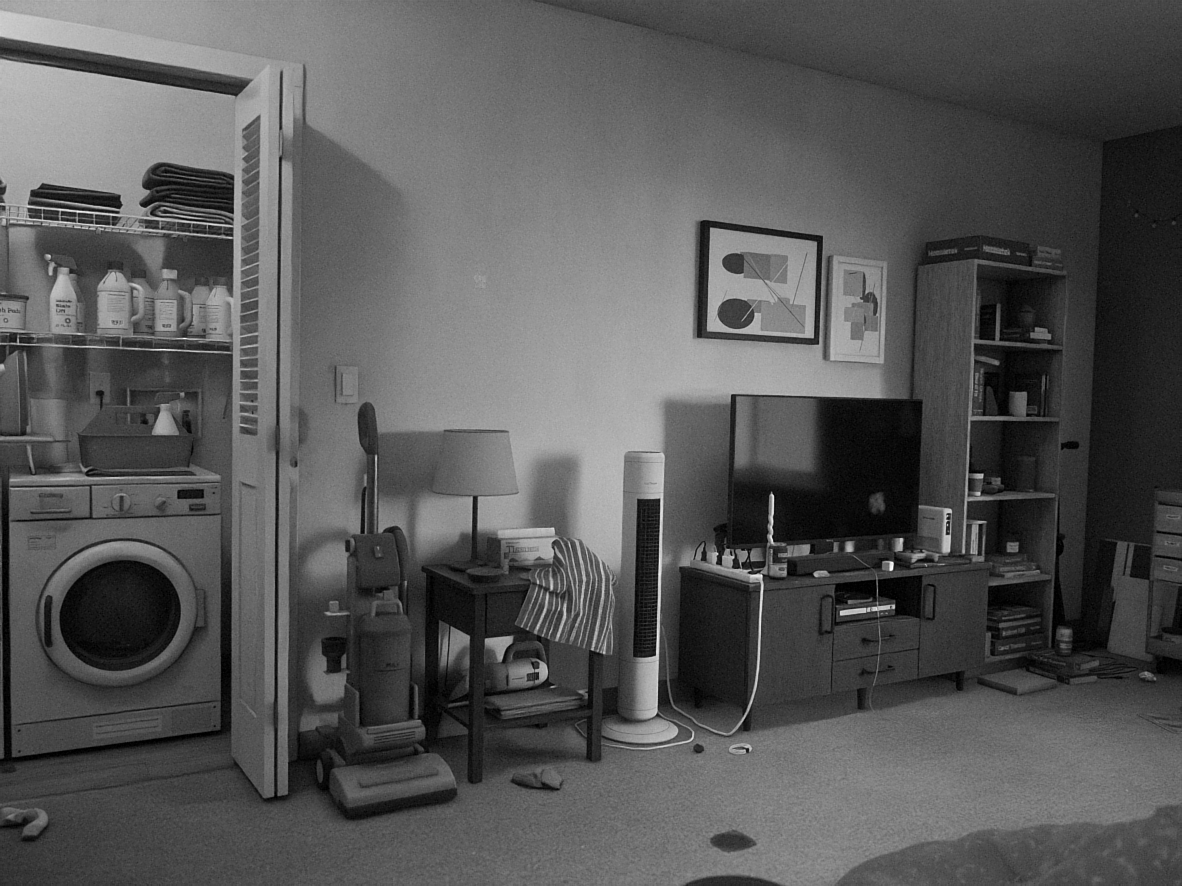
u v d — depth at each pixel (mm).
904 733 3482
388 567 2895
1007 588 4616
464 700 3199
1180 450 4617
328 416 3095
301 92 2981
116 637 3495
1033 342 4280
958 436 4124
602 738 3364
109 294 3399
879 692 3973
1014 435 4580
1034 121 4618
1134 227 4798
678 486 3767
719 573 3537
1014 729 3548
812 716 3651
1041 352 4458
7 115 3518
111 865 2374
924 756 3257
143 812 2679
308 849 2491
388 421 3192
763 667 3417
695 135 3716
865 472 3952
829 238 4072
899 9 3349
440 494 3294
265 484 2710
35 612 3001
